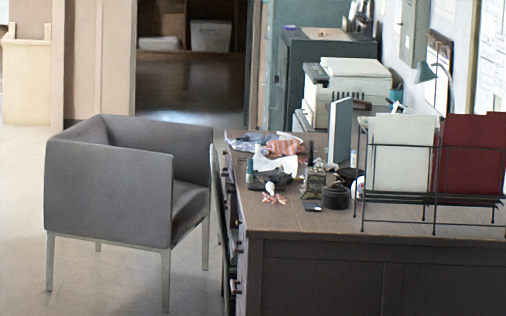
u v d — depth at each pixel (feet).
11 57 30.274
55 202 18.395
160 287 19.064
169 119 31.744
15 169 26.096
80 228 18.284
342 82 21.995
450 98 18.499
